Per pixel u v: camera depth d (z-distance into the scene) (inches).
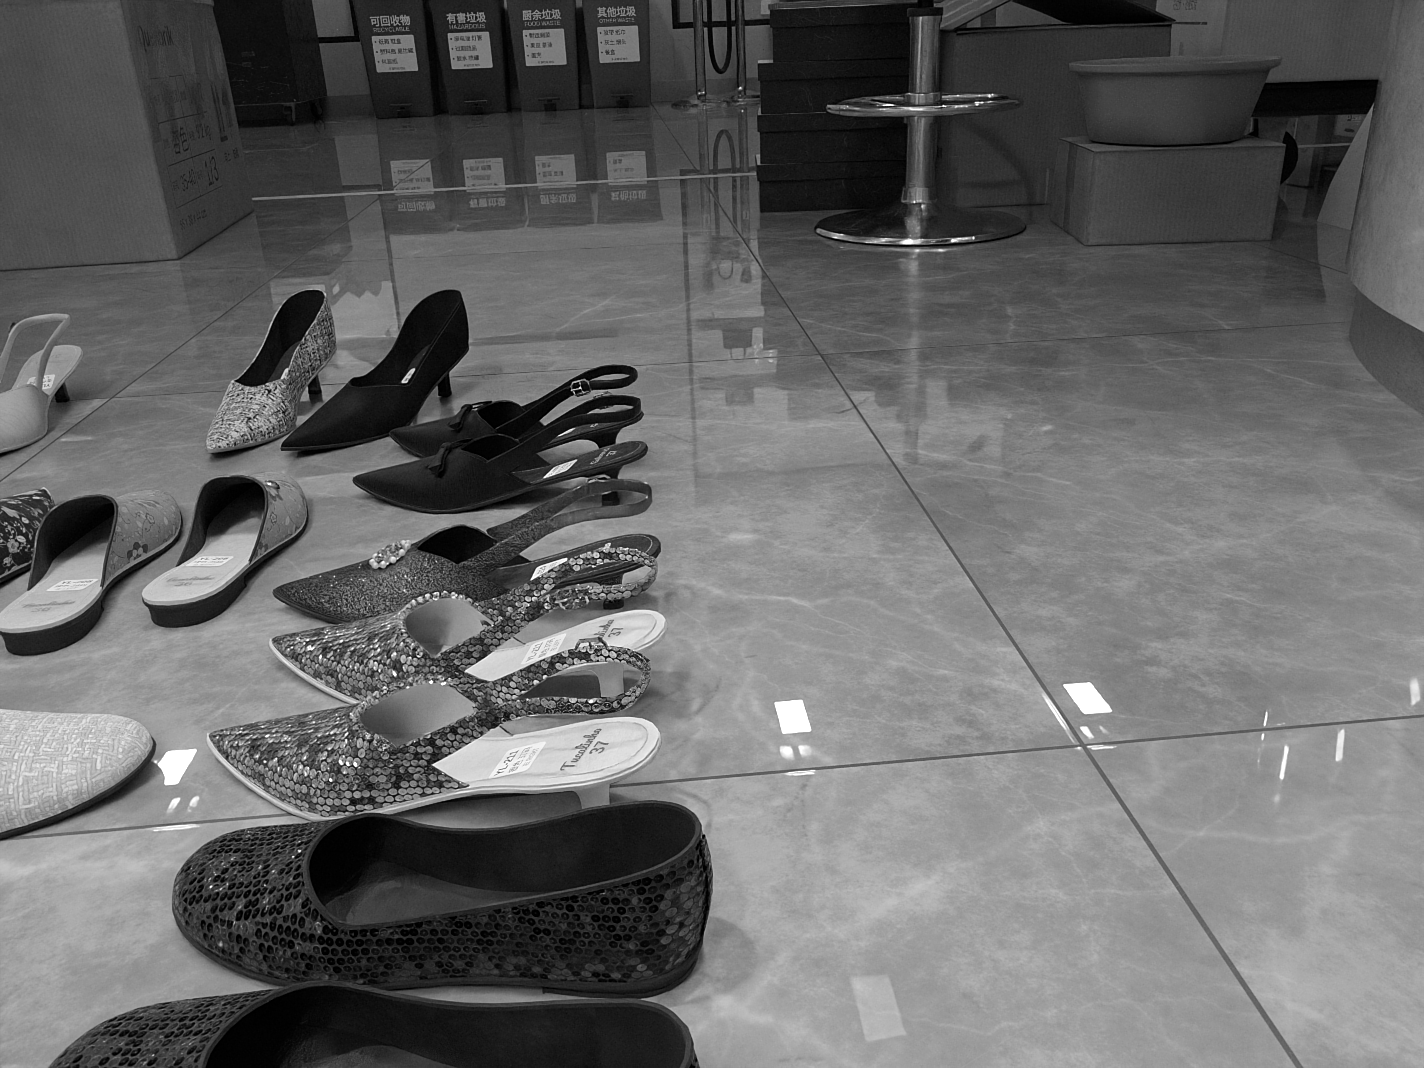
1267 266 66.36
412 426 41.99
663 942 17.47
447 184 118.52
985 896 19.78
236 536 34.63
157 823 22.51
